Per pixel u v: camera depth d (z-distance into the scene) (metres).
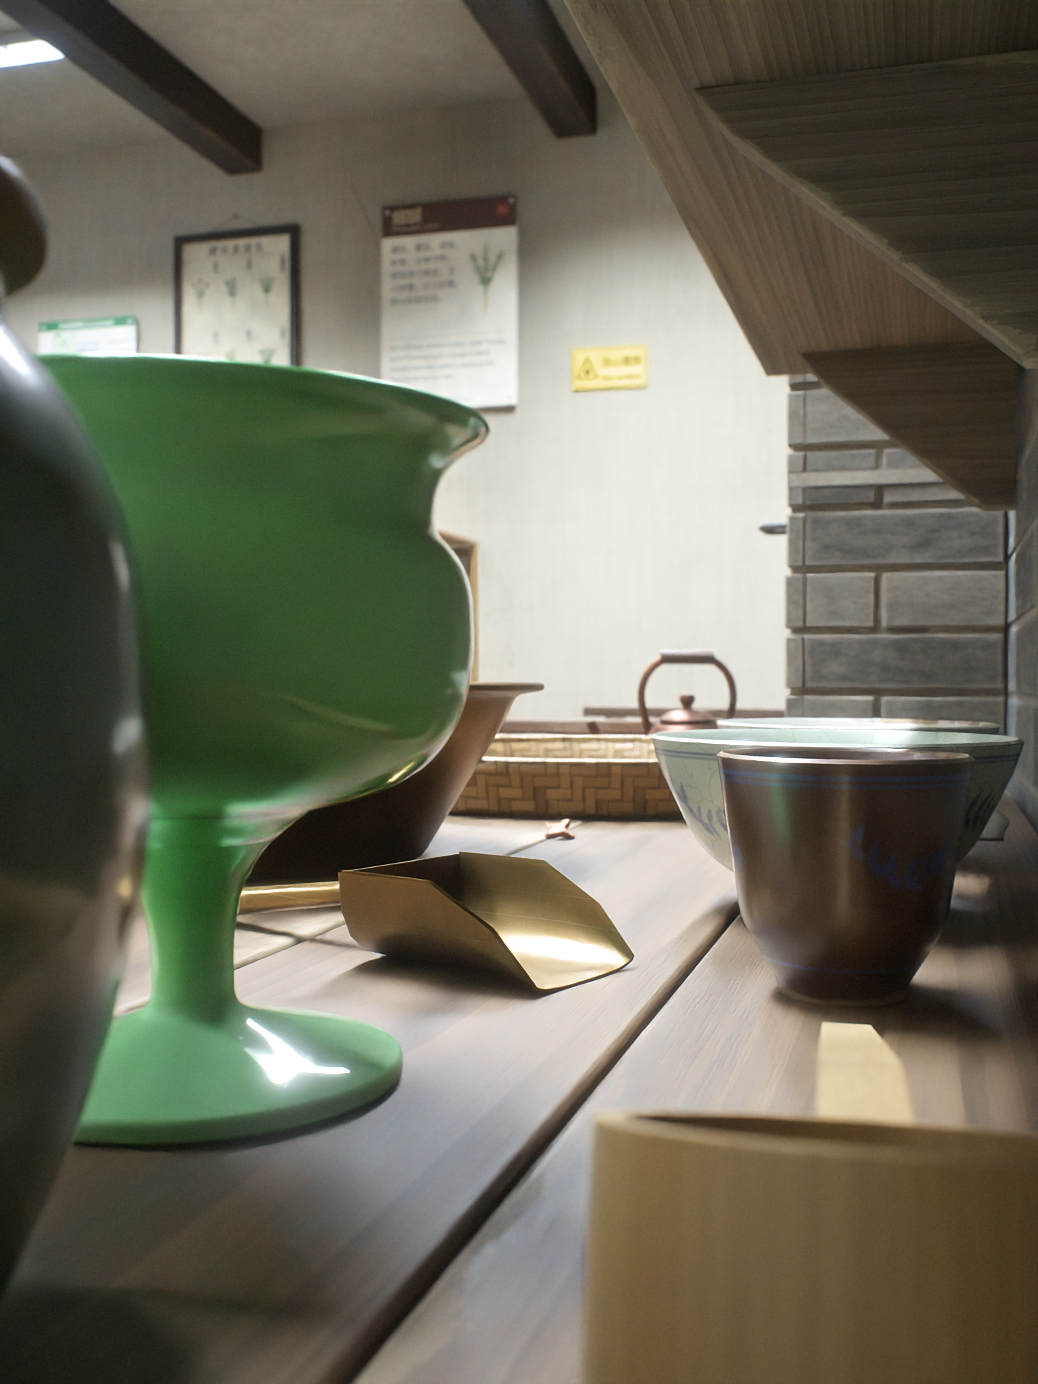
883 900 0.401
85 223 5.176
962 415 1.193
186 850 0.318
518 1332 0.207
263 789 0.289
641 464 4.571
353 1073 0.319
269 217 4.958
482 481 4.731
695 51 0.641
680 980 0.462
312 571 0.280
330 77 4.540
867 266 0.973
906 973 0.416
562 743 1.343
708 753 0.552
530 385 4.680
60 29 3.875
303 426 0.284
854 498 1.397
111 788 0.170
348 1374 0.199
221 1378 0.193
